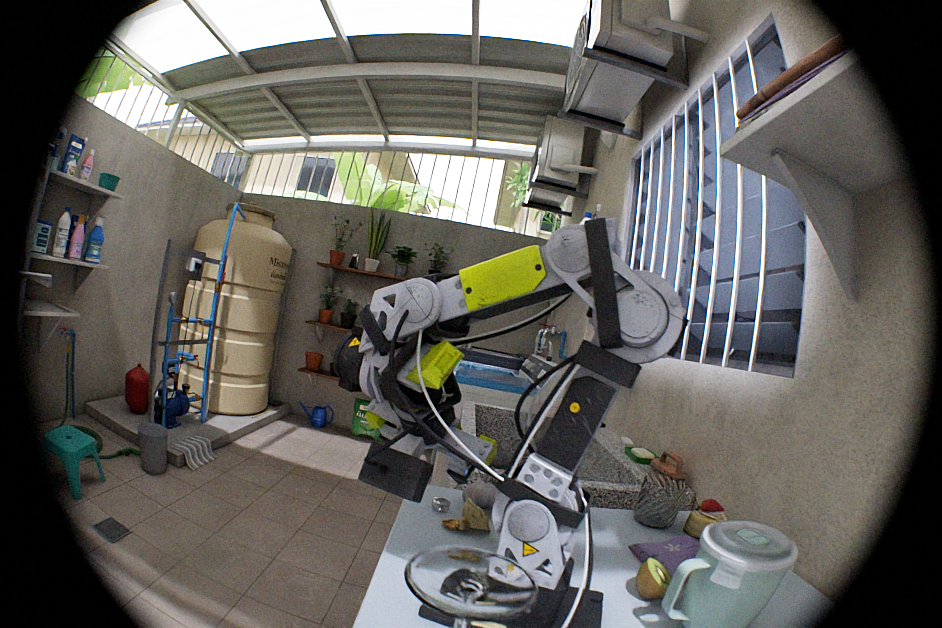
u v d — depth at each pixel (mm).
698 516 577
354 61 2203
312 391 3428
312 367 3264
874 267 406
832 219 455
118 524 1006
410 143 3517
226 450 2207
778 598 338
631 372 322
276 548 1408
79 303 1631
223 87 2207
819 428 489
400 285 401
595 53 1175
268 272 2784
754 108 487
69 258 1360
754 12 691
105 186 1521
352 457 2783
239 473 1974
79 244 1416
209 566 1094
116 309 2023
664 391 1145
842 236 454
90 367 1779
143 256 2243
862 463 363
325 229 3458
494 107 2876
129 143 1772
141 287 2280
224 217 3253
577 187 3105
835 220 455
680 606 365
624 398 1454
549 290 371
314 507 1894
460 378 1819
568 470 335
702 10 1009
